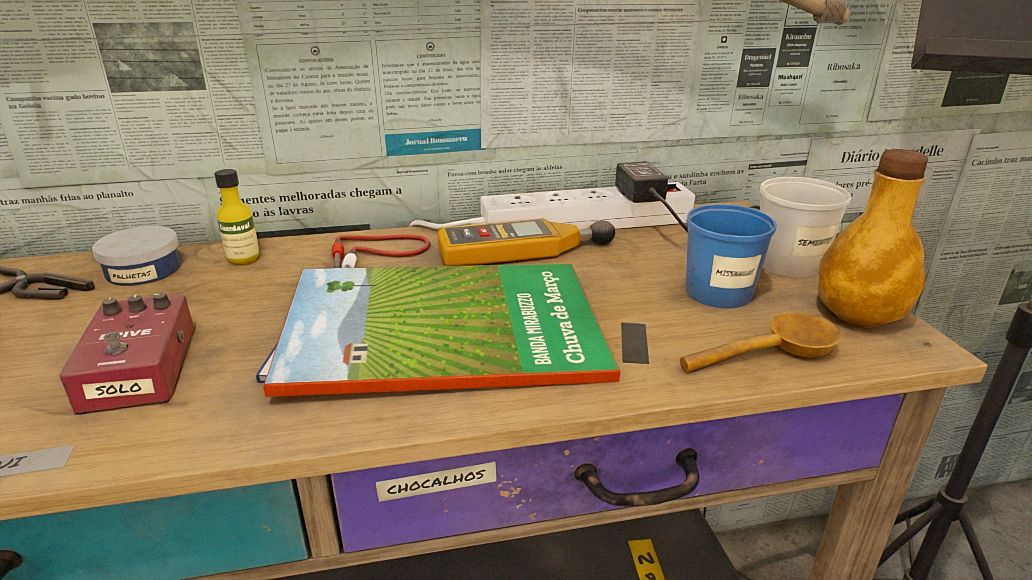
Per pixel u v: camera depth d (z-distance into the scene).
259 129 0.806
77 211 0.809
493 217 0.825
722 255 0.656
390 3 0.769
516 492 0.583
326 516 0.554
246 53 0.764
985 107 0.999
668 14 0.840
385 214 0.889
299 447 0.504
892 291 0.609
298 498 0.551
